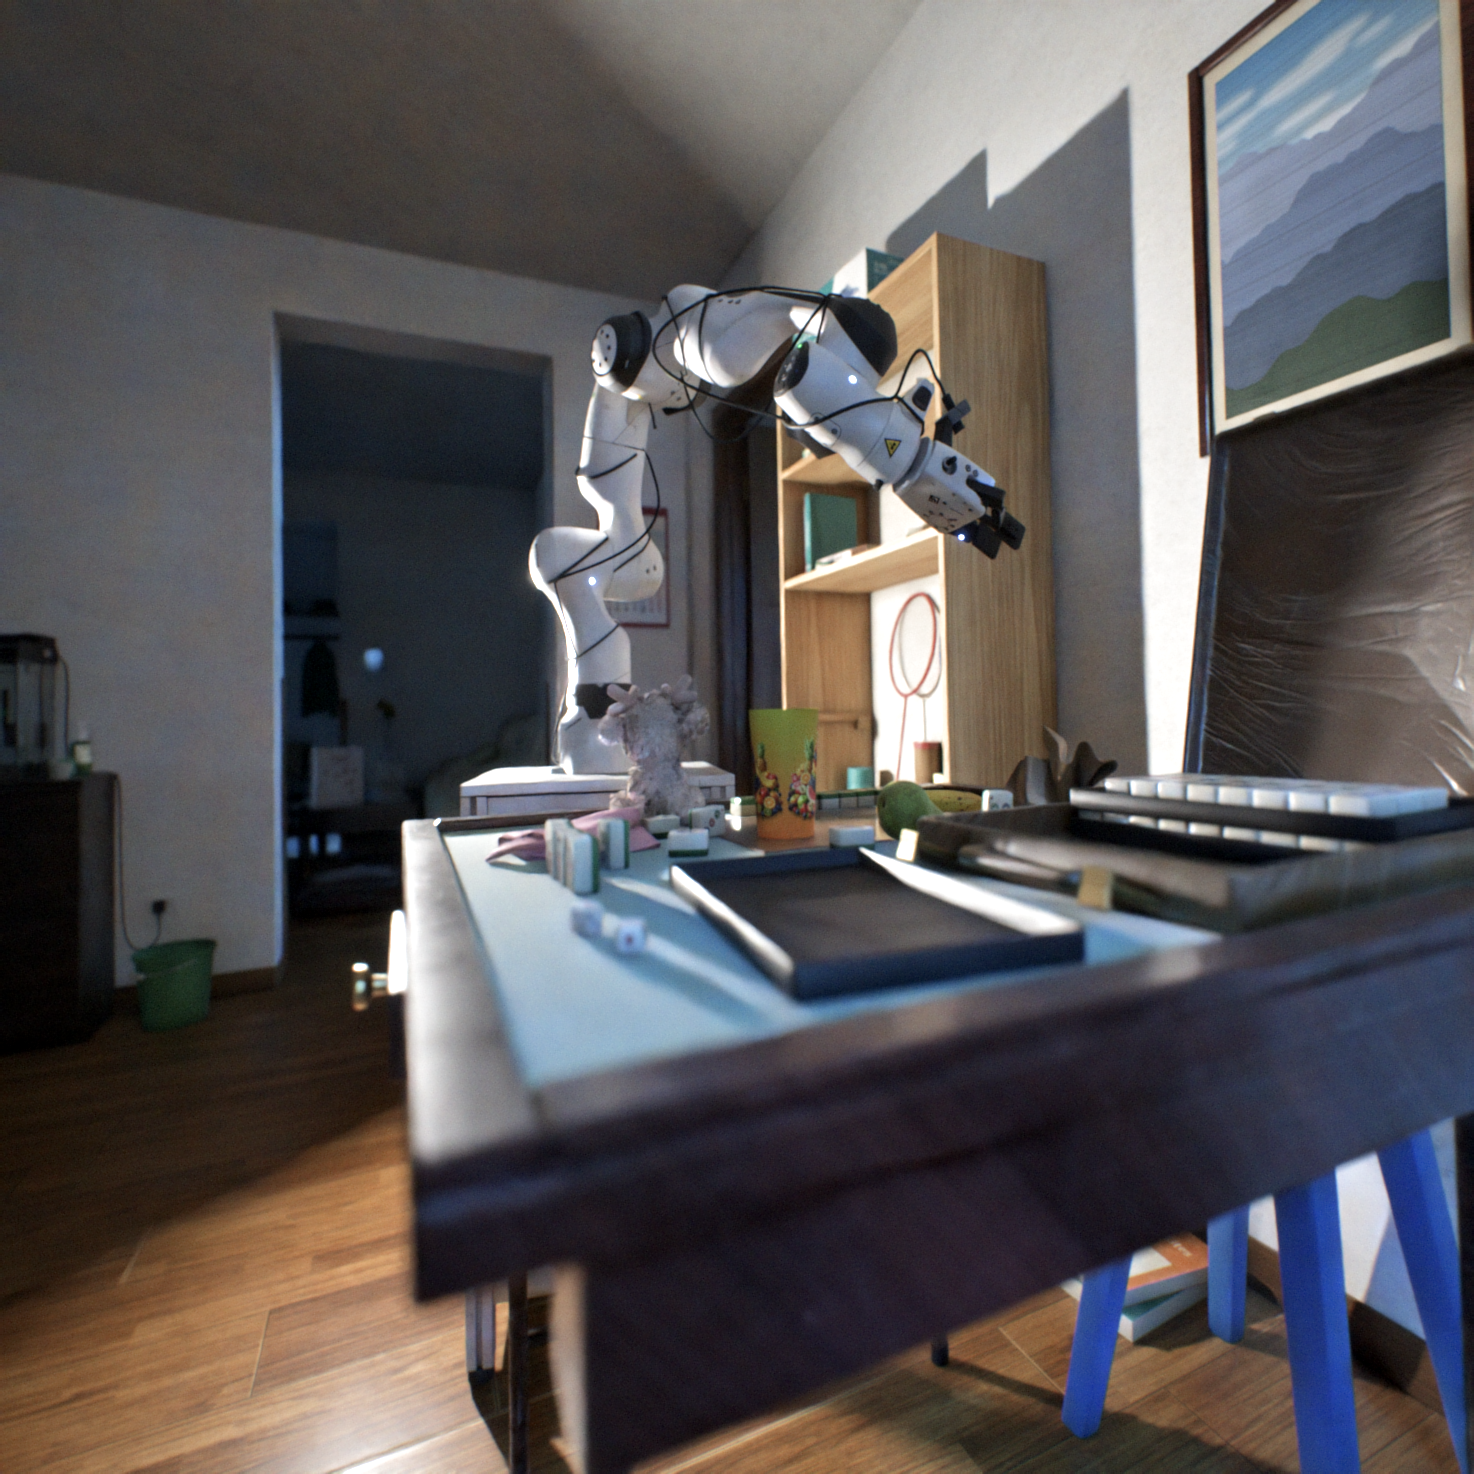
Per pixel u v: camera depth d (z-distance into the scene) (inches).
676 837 30.84
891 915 20.63
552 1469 41.73
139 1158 73.03
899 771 83.98
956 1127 12.03
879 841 33.43
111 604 112.01
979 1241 13.61
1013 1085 12.51
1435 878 21.94
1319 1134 17.55
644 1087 10.60
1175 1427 43.30
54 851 97.81
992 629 65.29
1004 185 74.37
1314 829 23.67
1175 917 19.58
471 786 47.84
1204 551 36.63
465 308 133.02
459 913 20.51
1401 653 29.59
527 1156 9.43
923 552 71.33
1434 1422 43.23
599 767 54.30
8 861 95.97
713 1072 10.99
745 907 21.87
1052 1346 48.98
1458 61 42.30
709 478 145.65
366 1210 64.37
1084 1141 14.67
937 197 83.60
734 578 140.62
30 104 96.61
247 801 118.16
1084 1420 42.71
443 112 99.56
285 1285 55.96
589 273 136.36
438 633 251.28
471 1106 10.19
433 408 193.16
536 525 260.61
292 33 87.65
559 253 130.29
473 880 27.42
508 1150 9.35
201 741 115.98
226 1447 43.47
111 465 112.45
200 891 115.43
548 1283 48.06
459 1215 9.12
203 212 117.66
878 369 40.67
